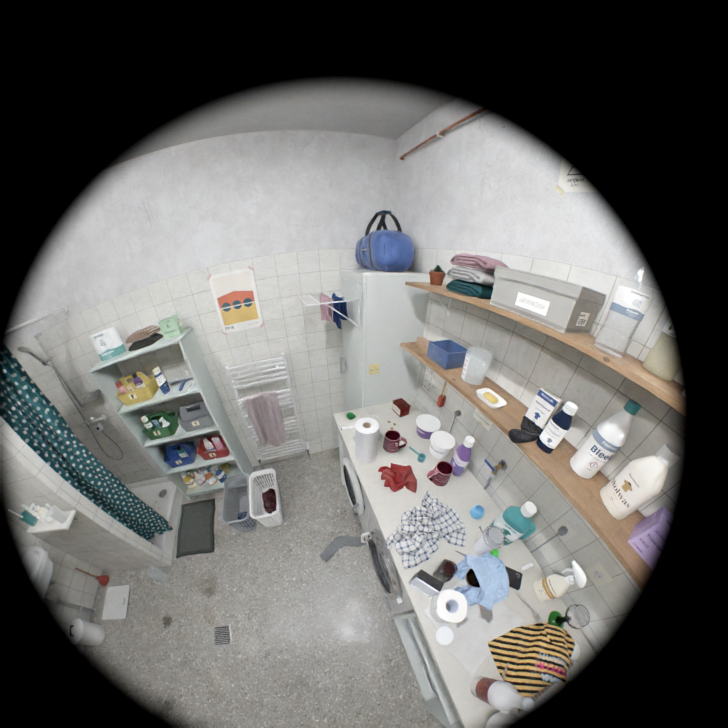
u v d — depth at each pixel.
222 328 1.398
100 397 1.339
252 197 0.930
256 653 1.050
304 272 1.322
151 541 1.538
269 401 1.761
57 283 0.753
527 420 0.666
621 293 0.248
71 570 1.013
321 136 0.770
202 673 0.896
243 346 1.533
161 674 0.828
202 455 1.768
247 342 1.523
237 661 0.995
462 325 1.000
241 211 0.966
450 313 1.057
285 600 1.349
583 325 0.408
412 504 1.002
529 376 0.707
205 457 1.795
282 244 1.166
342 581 1.456
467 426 1.149
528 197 0.439
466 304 0.928
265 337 1.542
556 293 0.388
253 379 1.625
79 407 1.301
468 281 0.673
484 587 0.626
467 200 0.668
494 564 0.696
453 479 1.088
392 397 1.625
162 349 1.333
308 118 0.626
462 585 0.691
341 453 1.823
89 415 1.380
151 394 1.312
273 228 1.086
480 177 0.555
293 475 2.254
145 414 1.567
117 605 1.110
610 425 0.376
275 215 1.037
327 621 1.236
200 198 0.841
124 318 1.097
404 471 1.116
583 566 0.512
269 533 1.770
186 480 1.913
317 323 1.586
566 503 0.605
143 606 1.173
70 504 0.763
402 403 1.489
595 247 0.332
